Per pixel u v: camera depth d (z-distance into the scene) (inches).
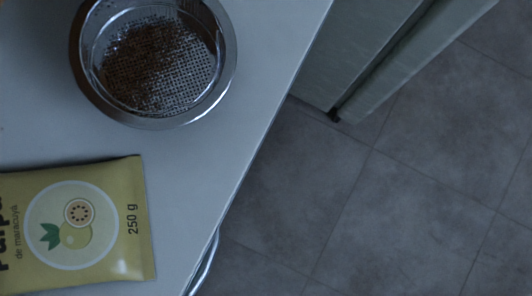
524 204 68.22
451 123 67.71
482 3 34.05
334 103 59.37
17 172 27.49
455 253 66.66
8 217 26.95
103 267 27.44
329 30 45.35
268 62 29.95
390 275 65.45
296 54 30.18
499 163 68.17
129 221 28.10
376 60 47.95
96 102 26.01
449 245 66.63
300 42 30.26
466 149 67.73
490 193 67.75
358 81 53.32
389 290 65.31
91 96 25.99
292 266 64.03
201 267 33.04
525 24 69.88
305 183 64.88
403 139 66.79
